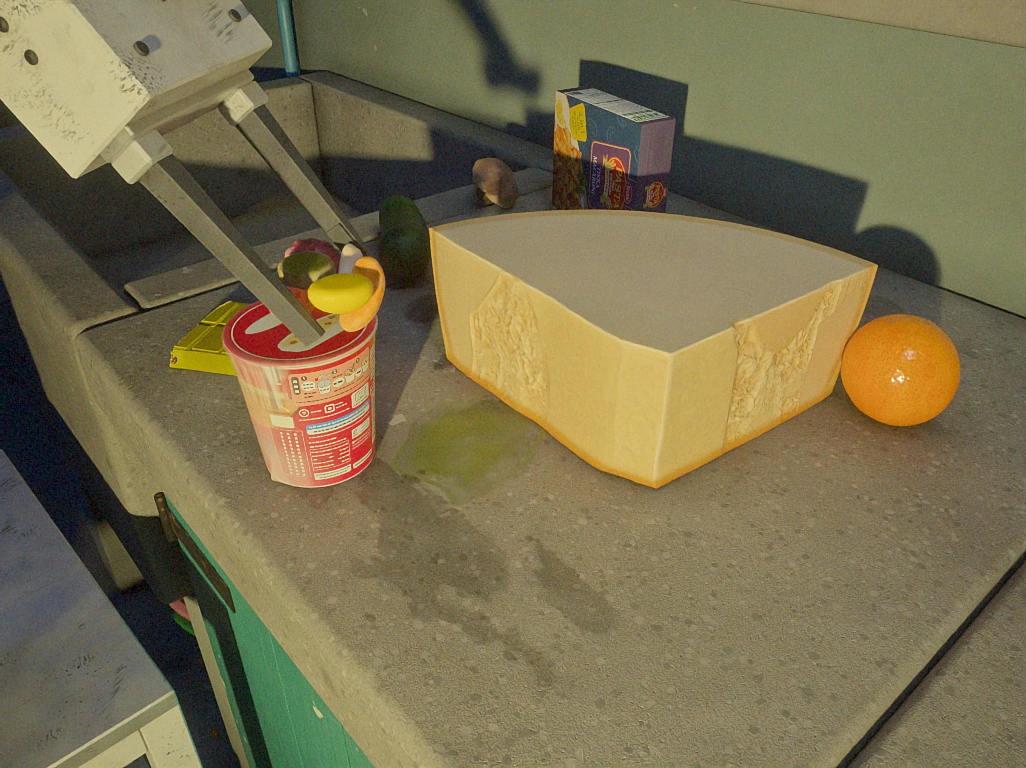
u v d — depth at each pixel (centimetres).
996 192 66.2
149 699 55.6
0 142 107.0
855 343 53.1
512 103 107.1
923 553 44.8
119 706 55.1
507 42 103.6
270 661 61.6
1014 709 36.6
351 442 48.0
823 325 52.1
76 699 55.5
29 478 172.4
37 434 185.3
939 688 37.5
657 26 85.5
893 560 44.3
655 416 45.7
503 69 106.0
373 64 128.4
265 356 43.6
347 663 38.8
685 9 82.2
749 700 37.0
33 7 30.5
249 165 131.2
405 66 122.1
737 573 43.5
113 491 78.5
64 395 80.8
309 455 47.2
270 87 129.2
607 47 91.6
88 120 32.6
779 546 45.2
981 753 34.8
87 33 30.5
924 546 45.2
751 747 35.0
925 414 51.7
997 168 65.5
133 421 56.6
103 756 54.2
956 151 67.5
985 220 67.7
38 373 91.8
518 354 53.0
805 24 73.3
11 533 68.8
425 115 116.0
